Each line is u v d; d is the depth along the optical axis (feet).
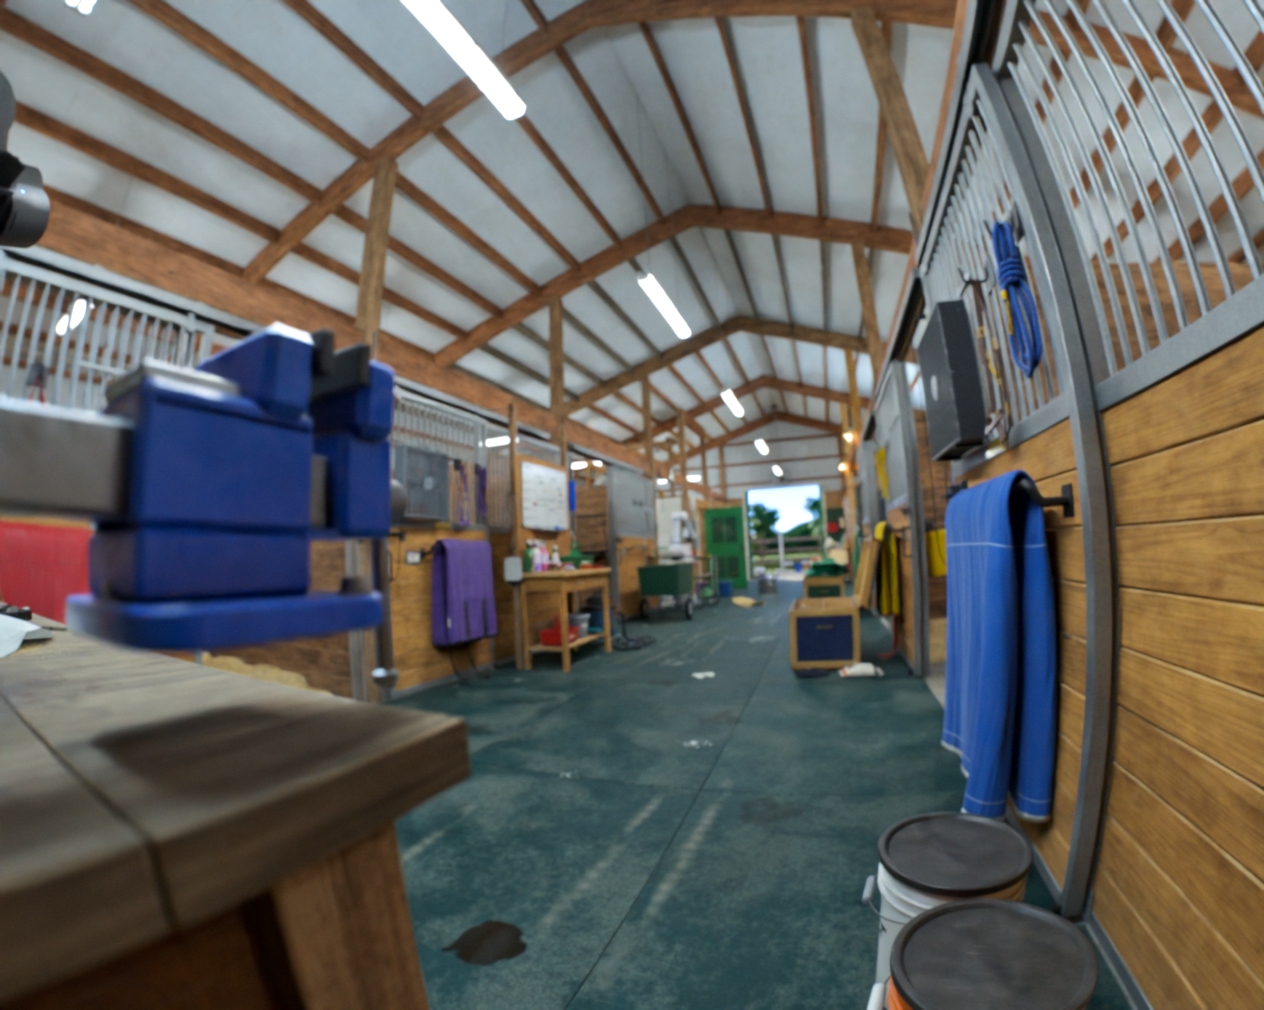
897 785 6.157
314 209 13.327
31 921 0.254
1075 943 1.661
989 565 4.007
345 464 0.997
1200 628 2.103
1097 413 3.237
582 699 11.890
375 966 0.755
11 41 4.757
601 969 3.389
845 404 40.062
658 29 11.254
